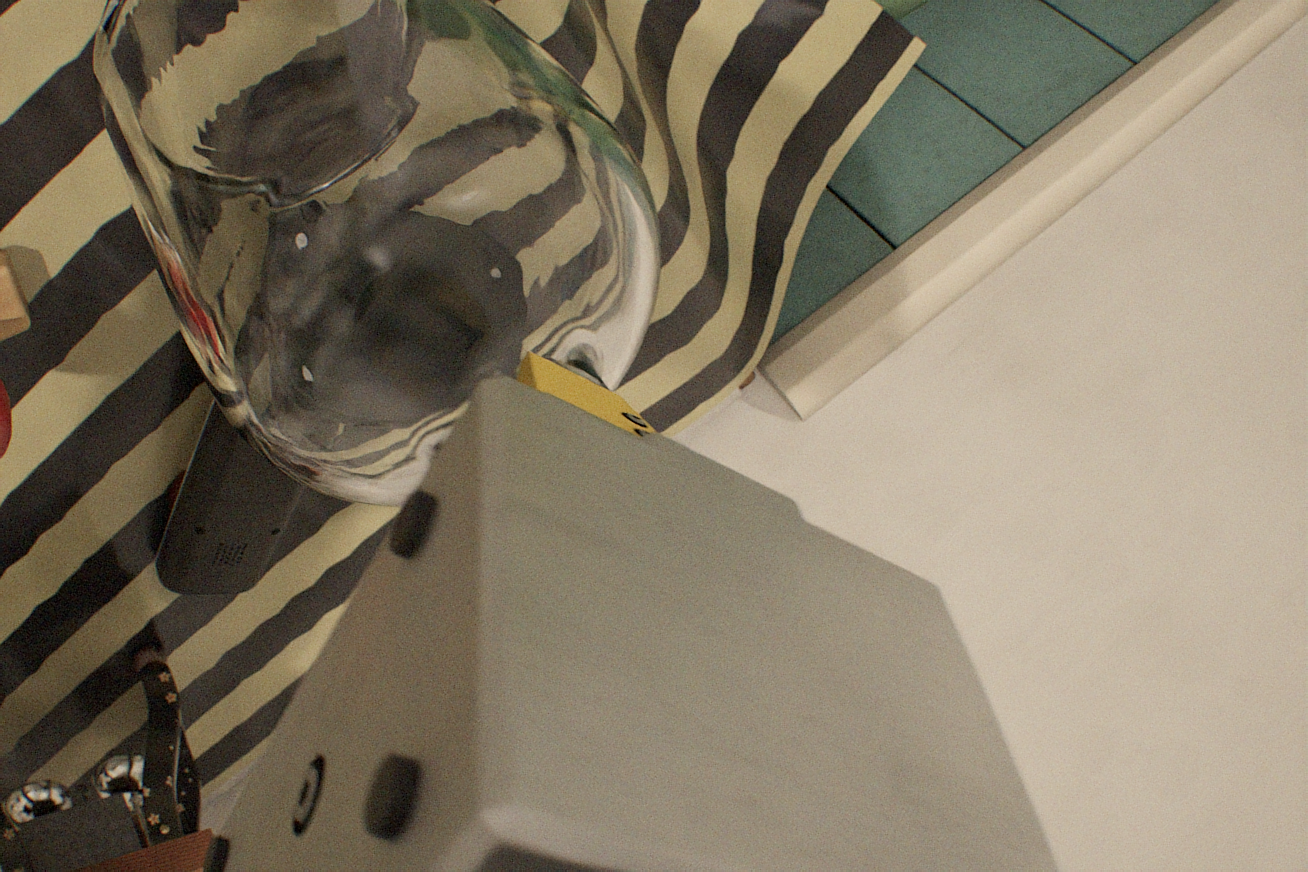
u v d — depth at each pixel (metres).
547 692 0.067
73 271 0.336
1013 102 0.642
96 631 0.465
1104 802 0.469
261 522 0.431
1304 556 0.475
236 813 0.123
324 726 0.098
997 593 0.532
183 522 0.418
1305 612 0.464
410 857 0.065
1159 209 0.583
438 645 0.077
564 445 0.093
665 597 0.084
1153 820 0.456
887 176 0.652
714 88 0.563
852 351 0.601
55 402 0.368
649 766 0.067
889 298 0.602
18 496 0.387
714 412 0.607
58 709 0.486
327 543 0.512
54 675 0.468
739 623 0.087
